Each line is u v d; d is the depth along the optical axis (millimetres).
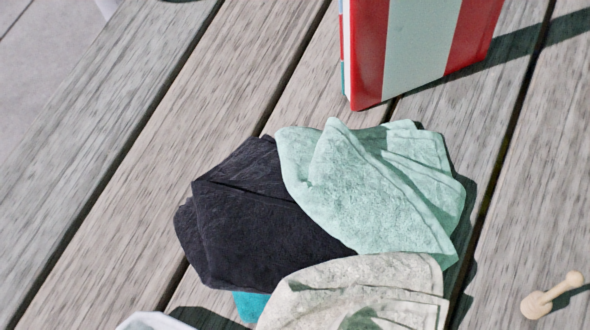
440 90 613
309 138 545
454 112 599
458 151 578
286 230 493
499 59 625
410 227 498
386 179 509
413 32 519
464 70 622
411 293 481
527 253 525
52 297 542
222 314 522
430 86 616
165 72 653
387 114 628
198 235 516
